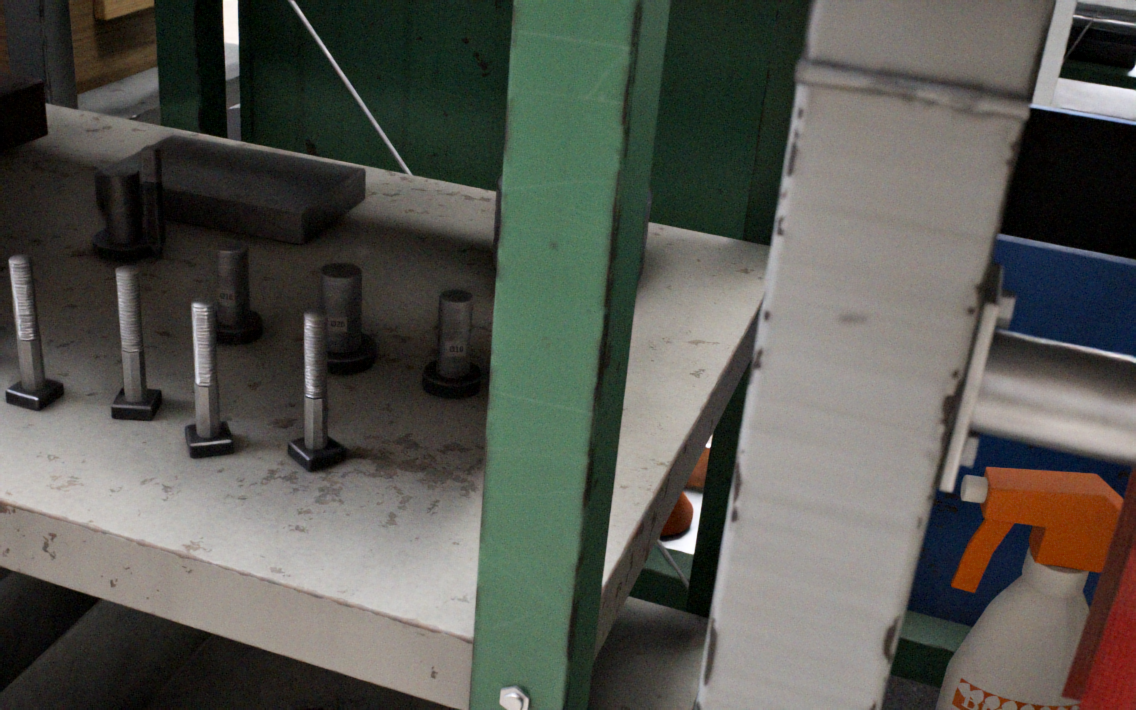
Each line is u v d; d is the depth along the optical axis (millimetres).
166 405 590
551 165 374
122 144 907
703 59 953
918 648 1031
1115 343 951
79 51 1192
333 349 632
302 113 1081
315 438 551
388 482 548
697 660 924
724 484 920
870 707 280
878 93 226
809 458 261
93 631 753
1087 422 258
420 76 1032
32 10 1014
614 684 894
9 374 603
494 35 998
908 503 257
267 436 573
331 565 493
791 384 255
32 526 512
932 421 249
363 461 561
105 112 1163
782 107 799
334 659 487
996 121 223
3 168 845
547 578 435
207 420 551
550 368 401
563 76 362
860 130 231
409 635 470
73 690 745
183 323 665
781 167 814
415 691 480
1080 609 739
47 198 804
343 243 779
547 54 361
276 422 584
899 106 227
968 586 752
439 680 474
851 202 237
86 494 521
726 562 277
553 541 428
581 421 406
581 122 366
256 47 1070
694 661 922
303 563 492
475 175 1052
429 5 1006
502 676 459
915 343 244
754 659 285
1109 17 3408
